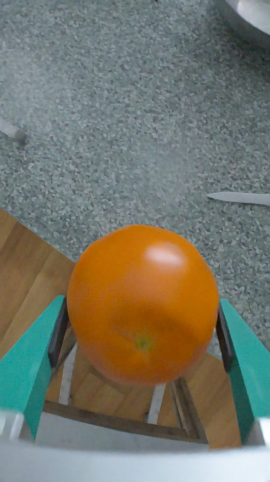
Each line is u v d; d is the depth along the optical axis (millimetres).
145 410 1277
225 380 1275
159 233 123
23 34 375
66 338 1013
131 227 126
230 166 369
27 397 90
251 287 366
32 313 1288
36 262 1291
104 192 370
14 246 1294
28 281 1290
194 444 539
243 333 117
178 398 732
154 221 369
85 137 372
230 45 372
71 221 370
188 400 728
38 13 376
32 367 101
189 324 109
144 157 370
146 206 369
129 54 373
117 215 369
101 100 372
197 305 112
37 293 1289
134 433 542
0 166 372
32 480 52
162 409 1275
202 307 113
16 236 1294
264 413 84
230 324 122
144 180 370
